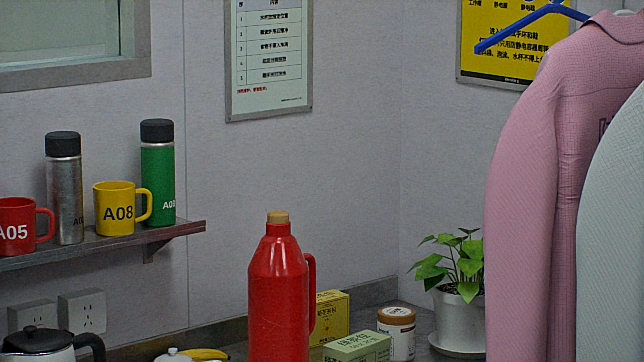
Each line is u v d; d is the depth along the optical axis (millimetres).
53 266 2623
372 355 2730
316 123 3012
